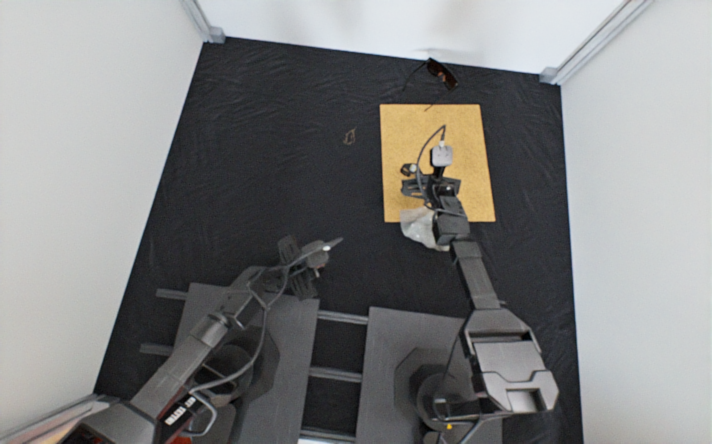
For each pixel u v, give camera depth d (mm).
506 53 915
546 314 781
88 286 666
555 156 900
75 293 636
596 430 679
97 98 629
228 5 875
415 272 803
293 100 933
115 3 642
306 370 712
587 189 798
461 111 931
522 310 782
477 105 937
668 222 581
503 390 338
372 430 683
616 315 666
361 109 929
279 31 945
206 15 921
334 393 724
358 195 856
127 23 679
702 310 508
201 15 907
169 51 830
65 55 553
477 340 737
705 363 495
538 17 787
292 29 931
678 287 549
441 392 632
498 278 803
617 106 736
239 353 644
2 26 455
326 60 974
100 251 686
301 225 830
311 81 952
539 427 714
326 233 826
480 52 924
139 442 310
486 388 340
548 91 959
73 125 585
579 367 748
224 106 923
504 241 829
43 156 537
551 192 869
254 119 913
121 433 311
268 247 813
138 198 784
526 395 351
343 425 707
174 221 826
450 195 613
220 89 938
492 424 690
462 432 685
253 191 853
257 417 685
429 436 635
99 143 647
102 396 704
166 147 869
